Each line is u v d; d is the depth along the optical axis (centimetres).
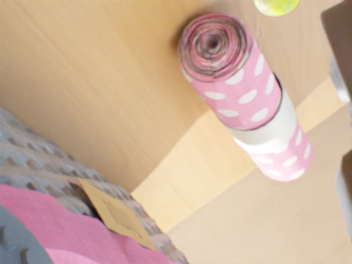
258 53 35.8
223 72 35.1
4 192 21.7
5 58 31.4
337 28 5.6
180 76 40.7
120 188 45.5
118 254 26.9
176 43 37.8
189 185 53.7
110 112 39.6
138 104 40.5
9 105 34.1
